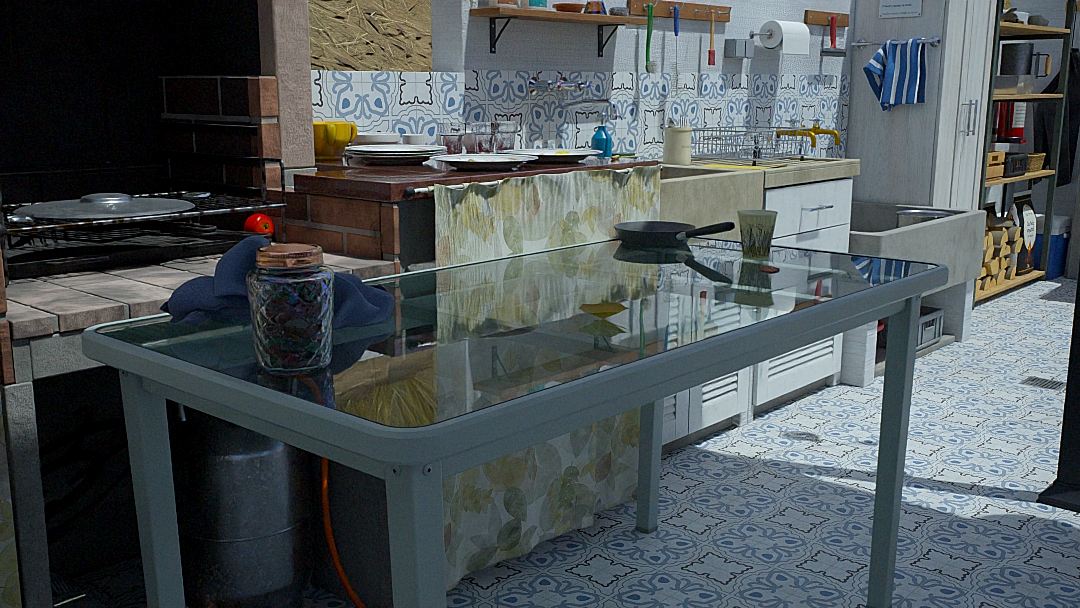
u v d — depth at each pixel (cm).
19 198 248.3
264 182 231.6
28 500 167.9
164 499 171.1
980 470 325.9
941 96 487.1
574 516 269.6
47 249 229.6
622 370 142.1
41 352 166.2
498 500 249.0
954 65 494.8
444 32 327.5
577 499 269.2
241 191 250.4
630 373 142.8
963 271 467.5
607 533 279.0
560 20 344.3
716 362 158.9
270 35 242.5
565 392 133.2
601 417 150.1
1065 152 676.5
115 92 261.9
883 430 231.3
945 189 507.6
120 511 262.7
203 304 166.1
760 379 367.9
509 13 318.0
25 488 167.3
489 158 261.8
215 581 221.5
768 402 384.4
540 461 258.6
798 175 366.7
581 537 276.5
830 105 502.6
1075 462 296.0
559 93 350.1
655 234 249.5
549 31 351.4
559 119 360.4
